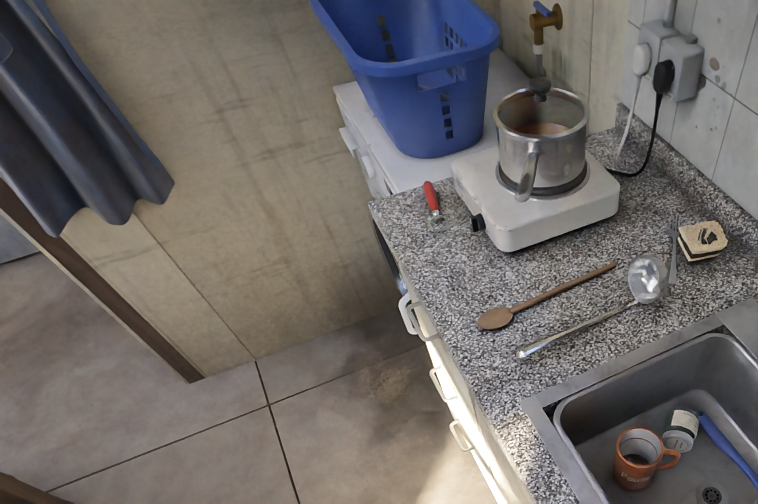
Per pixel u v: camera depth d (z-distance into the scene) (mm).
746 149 884
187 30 1176
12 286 2132
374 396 1874
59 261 1393
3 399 1839
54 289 2127
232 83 1289
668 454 822
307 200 1599
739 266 943
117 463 1715
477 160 990
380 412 1839
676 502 864
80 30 1094
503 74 1402
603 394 816
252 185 1489
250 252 1633
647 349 833
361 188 1656
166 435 1774
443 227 987
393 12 1258
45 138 1150
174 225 1466
